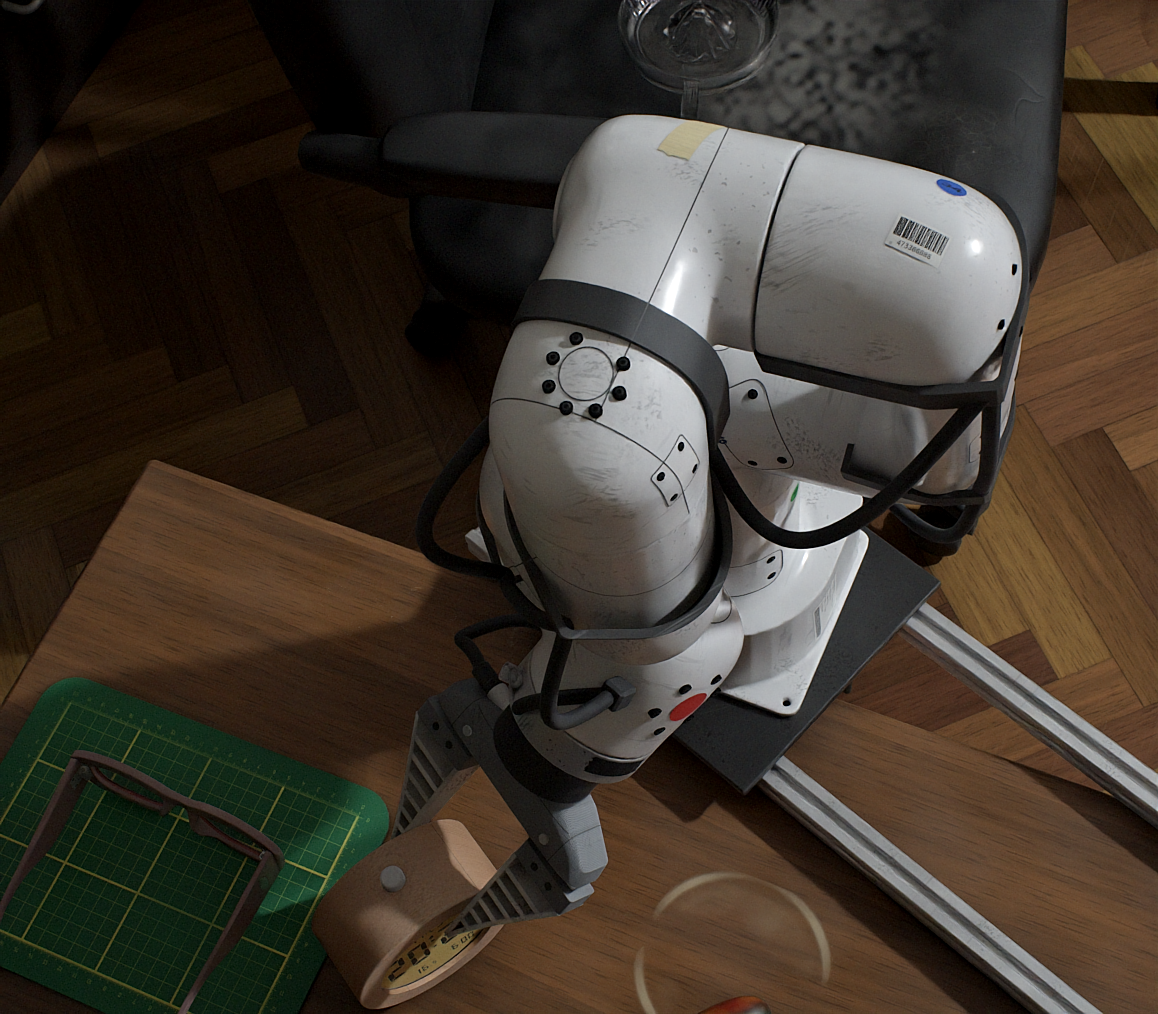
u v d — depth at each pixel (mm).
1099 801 1061
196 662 1154
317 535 1189
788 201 658
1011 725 1676
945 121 1396
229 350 1948
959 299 651
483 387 1898
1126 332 1860
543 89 1446
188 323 1969
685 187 666
